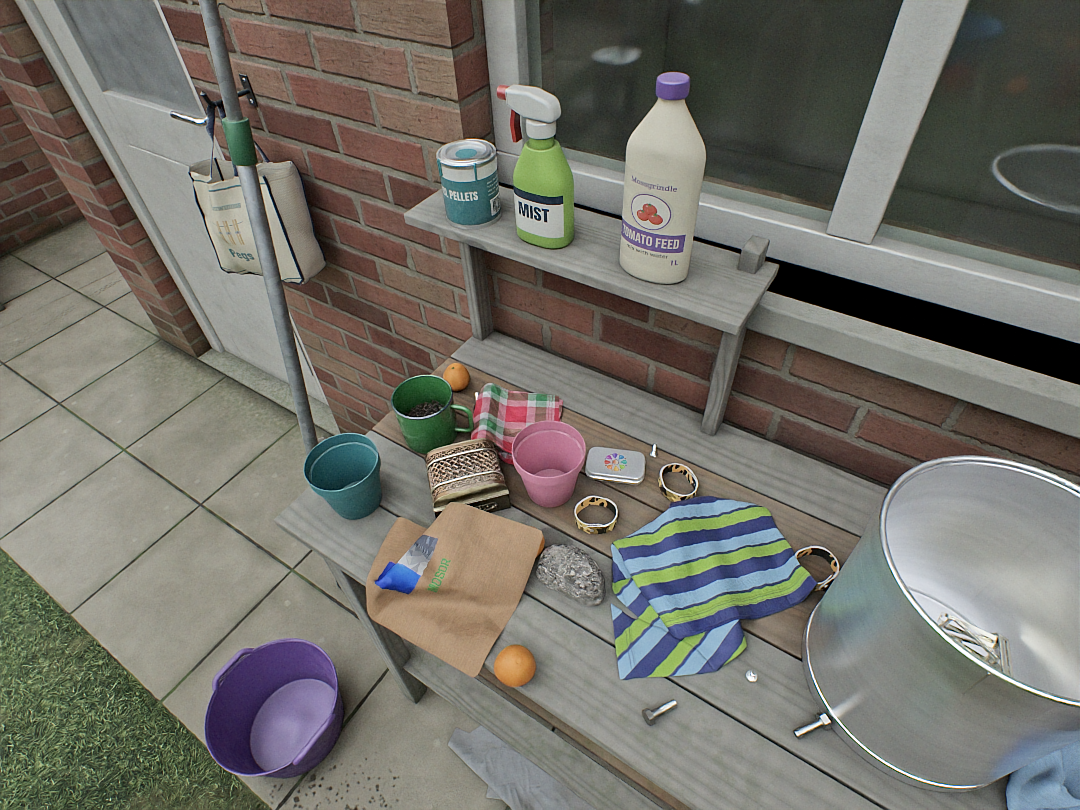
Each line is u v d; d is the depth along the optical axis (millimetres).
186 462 2159
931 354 767
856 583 629
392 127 1076
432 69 950
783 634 804
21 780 1489
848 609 645
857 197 801
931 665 537
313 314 1701
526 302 1173
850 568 658
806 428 988
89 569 1881
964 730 560
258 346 2305
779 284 879
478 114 1012
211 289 2209
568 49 1678
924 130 1914
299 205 1297
